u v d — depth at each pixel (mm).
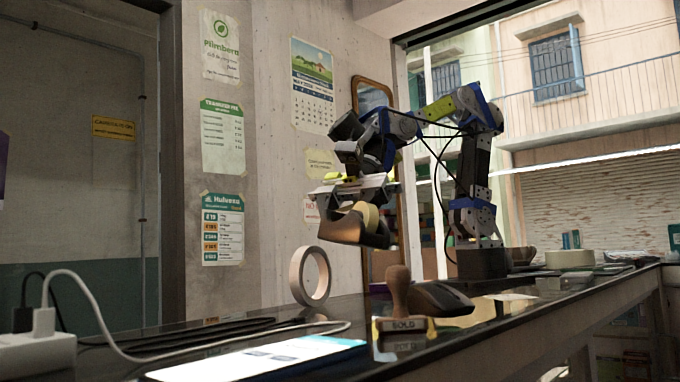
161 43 1882
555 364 662
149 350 475
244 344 486
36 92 2353
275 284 1937
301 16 2252
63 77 2458
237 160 1980
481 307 664
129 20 2775
